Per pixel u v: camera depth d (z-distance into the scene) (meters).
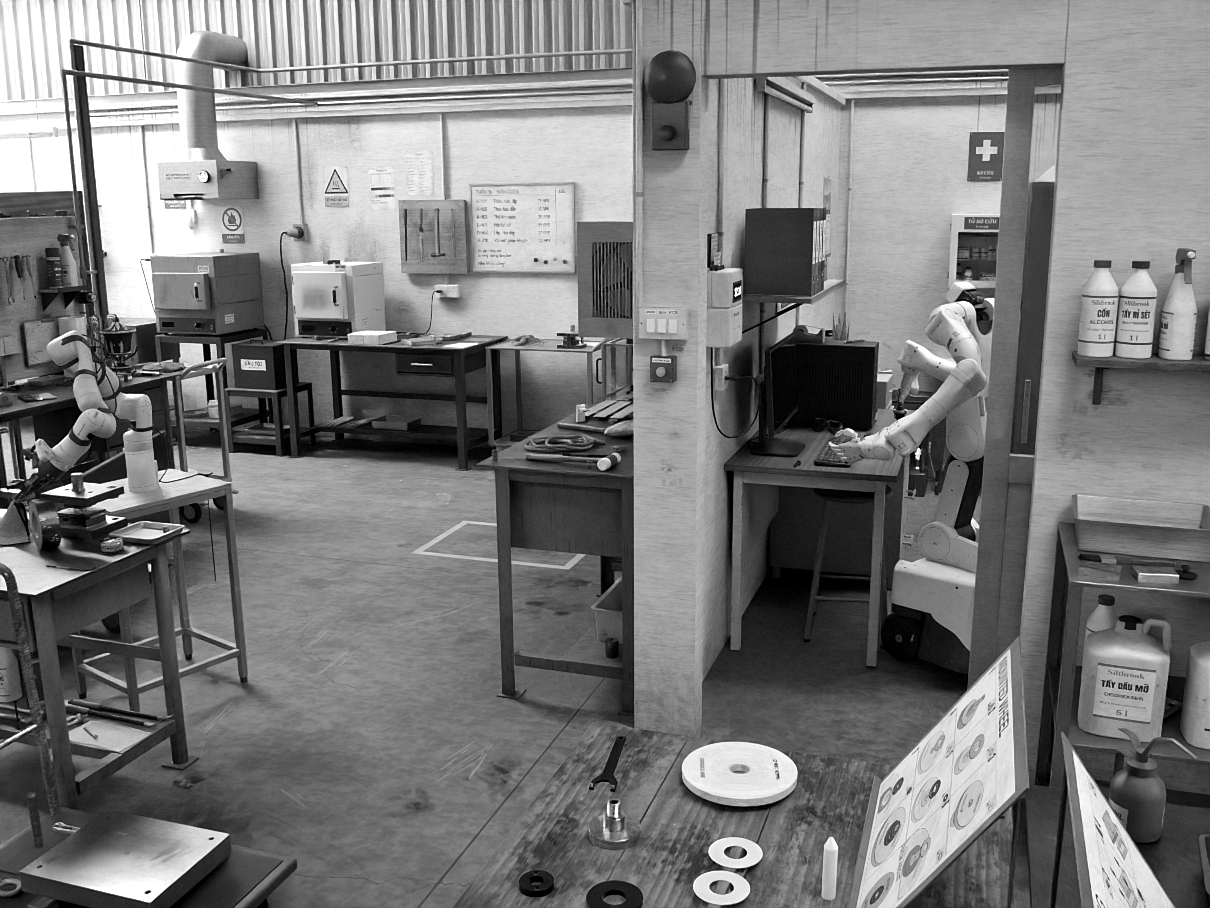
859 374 4.664
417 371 7.176
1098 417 2.936
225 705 3.864
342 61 7.749
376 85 7.616
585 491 3.725
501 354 7.673
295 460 7.526
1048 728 3.119
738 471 4.151
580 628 4.551
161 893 2.372
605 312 4.931
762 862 1.530
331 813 3.177
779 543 5.074
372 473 7.154
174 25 8.104
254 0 7.865
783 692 3.946
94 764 3.131
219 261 7.617
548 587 5.034
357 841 3.037
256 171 7.967
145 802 3.233
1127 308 2.758
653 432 3.344
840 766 1.789
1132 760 1.570
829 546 5.002
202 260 7.589
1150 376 2.874
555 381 7.588
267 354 7.581
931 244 6.628
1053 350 2.937
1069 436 2.970
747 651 4.307
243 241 8.134
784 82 4.547
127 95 8.273
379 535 5.829
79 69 6.171
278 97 7.221
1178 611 2.975
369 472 7.180
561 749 3.547
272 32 7.871
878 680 4.036
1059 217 2.863
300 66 7.848
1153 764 1.560
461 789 3.308
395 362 7.949
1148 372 2.874
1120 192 2.805
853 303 6.847
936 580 4.012
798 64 2.988
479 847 3.008
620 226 4.825
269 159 7.926
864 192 6.687
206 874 2.519
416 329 7.840
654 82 3.056
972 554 4.053
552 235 7.359
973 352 3.670
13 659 3.513
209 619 4.665
